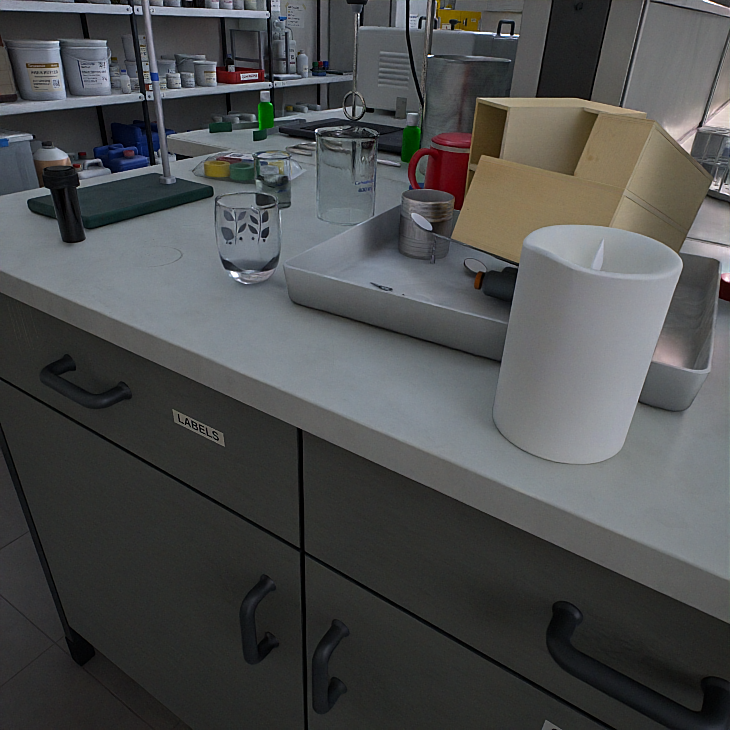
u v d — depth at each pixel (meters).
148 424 0.632
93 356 0.637
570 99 0.729
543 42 0.788
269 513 0.572
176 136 1.248
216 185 0.930
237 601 0.686
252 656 0.636
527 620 0.438
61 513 0.889
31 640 1.225
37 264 0.625
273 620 0.657
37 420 0.794
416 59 1.529
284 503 0.551
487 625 0.465
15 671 1.168
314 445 0.492
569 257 0.375
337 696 0.621
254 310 0.550
